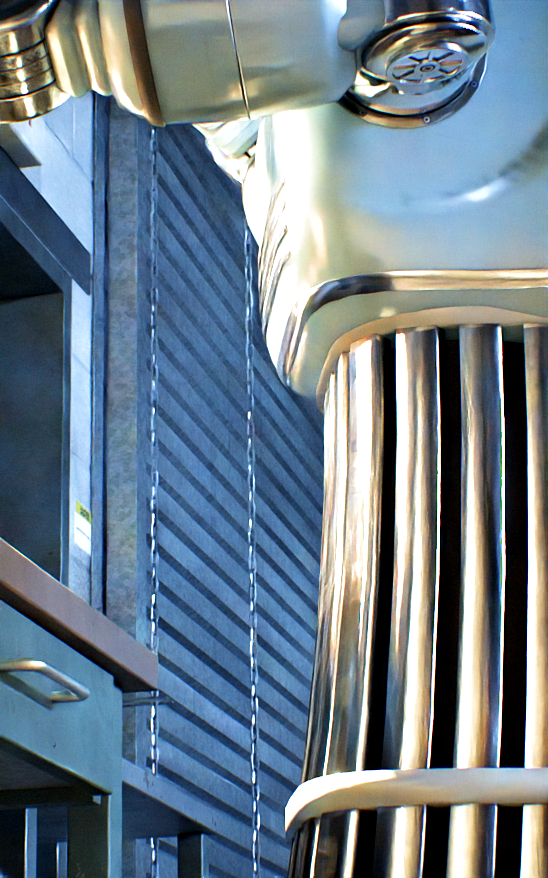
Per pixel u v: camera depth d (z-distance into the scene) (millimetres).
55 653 2180
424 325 1657
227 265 5768
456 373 1667
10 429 4552
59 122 4698
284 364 1801
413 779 1551
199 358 5440
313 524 6527
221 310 5665
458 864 1540
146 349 4978
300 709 6217
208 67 1571
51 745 2146
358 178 1660
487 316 1649
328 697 1627
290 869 1654
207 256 5576
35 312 4613
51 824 3102
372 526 1627
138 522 4727
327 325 1686
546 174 1656
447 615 1614
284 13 1558
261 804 5643
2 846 2494
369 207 1650
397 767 1563
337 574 1655
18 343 4602
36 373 4574
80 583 4577
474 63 1660
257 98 1593
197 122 1623
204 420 5415
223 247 5744
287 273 1697
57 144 4675
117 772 2384
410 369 1650
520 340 1672
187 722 5049
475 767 1559
